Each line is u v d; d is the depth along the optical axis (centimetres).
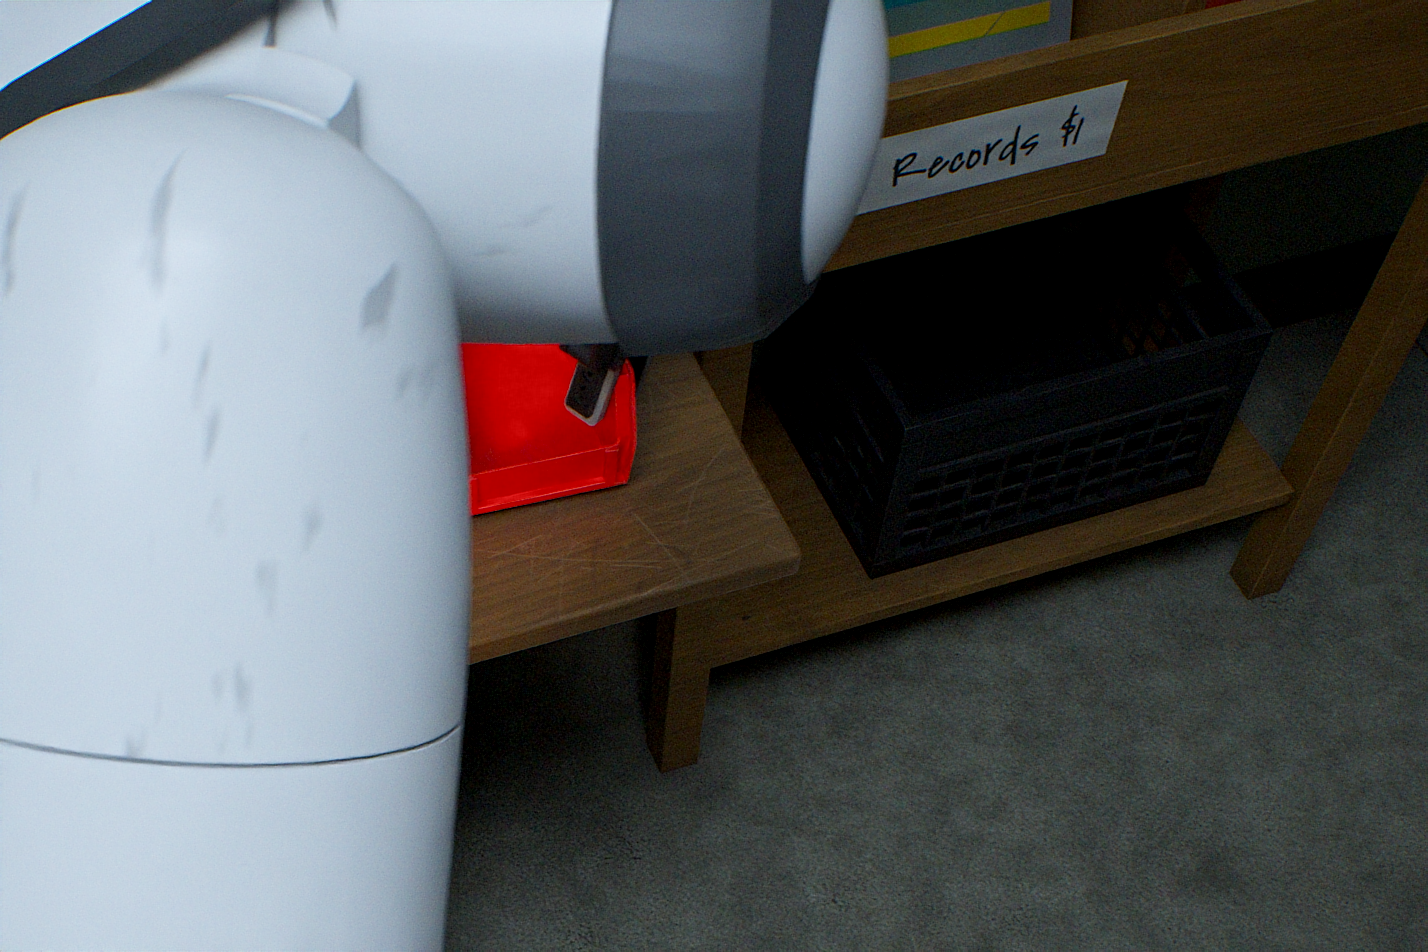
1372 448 205.7
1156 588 195.6
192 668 31.0
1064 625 193.0
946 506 170.5
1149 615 193.7
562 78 34.5
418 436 32.4
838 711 187.4
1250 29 127.3
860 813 181.2
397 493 32.2
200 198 29.8
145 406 29.9
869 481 180.8
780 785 182.8
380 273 31.3
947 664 190.4
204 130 30.6
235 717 31.4
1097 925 175.0
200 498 30.3
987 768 183.9
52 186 30.0
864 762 184.2
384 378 31.6
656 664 172.8
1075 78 125.5
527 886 176.9
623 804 181.6
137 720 31.1
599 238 36.0
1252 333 164.4
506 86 34.7
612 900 176.1
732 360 137.2
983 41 136.5
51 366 30.0
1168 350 163.3
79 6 35.6
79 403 30.0
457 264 37.2
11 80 36.0
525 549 99.5
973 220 133.6
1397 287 159.9
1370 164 197.8
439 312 32.9
